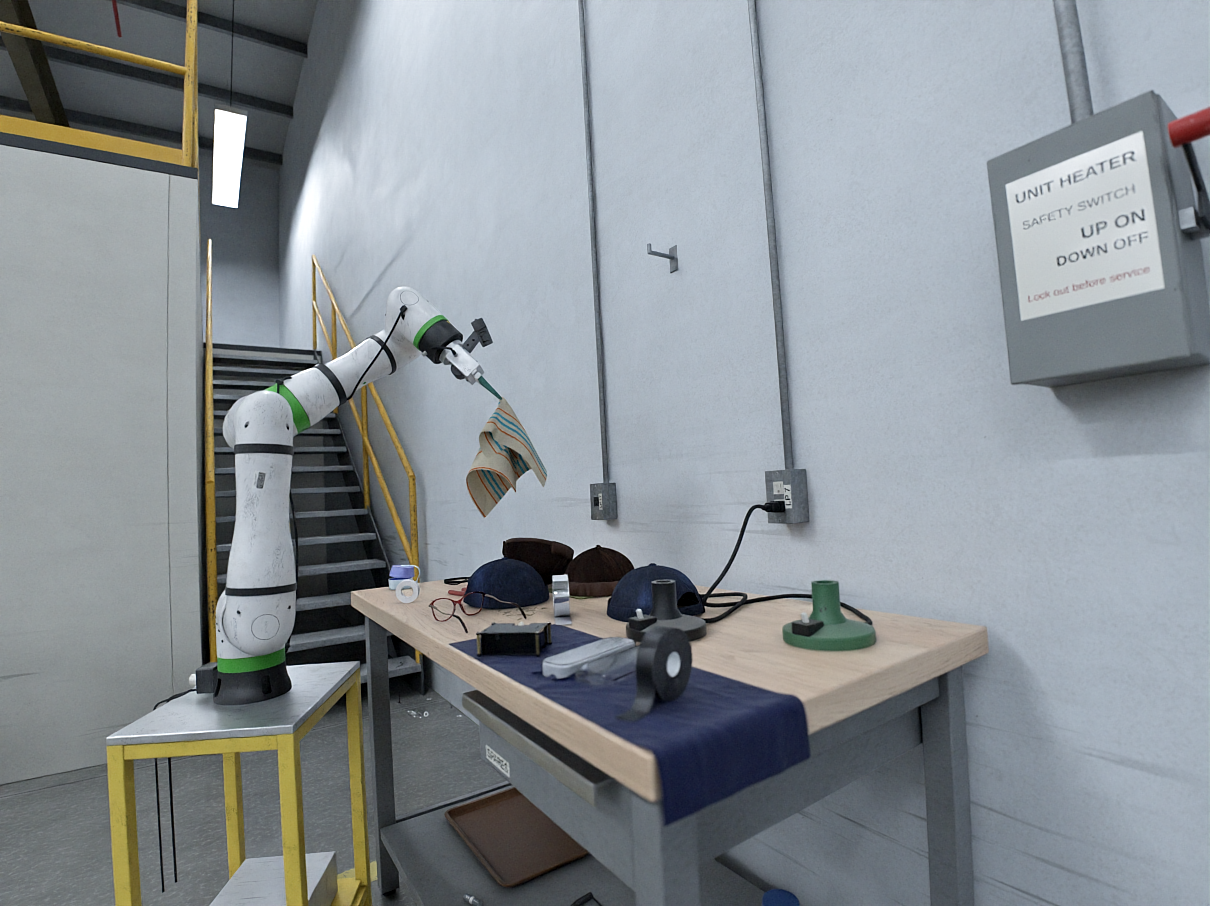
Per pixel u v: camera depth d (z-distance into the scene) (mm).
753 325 1403
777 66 1327
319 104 6790
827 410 1238
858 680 741
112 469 2651
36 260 2543
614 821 665
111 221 2709
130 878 1048
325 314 6387
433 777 2348
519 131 2422
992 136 960
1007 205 828
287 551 1167
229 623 1111
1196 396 757
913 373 1084
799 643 894
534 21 2306
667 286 1660
